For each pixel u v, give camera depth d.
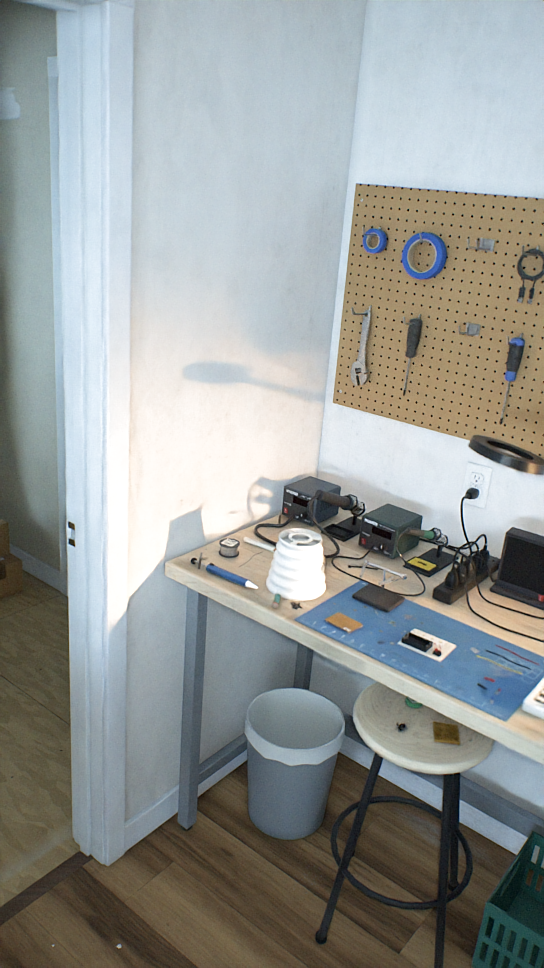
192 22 1.584
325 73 1.937
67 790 2.393
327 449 2.385
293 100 1.876
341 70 1.979
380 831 2.337
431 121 1.947
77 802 2.153
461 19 1.844
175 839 2.249
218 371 1.943
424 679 1.576
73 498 1.827
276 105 1.836
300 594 1.834
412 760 1.713
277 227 1.961
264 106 1.807
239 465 2.116
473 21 1.828
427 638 1.713
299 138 1.930
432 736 1.792
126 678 2.003
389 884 2.161
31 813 2.298
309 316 2.170
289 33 1.802
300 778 2.175
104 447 1.718
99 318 1.619
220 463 2.051
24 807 2.317
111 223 1.550
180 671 2.173
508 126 1.835
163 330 1.761
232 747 2.361
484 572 1.988
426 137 1.965
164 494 1.918
